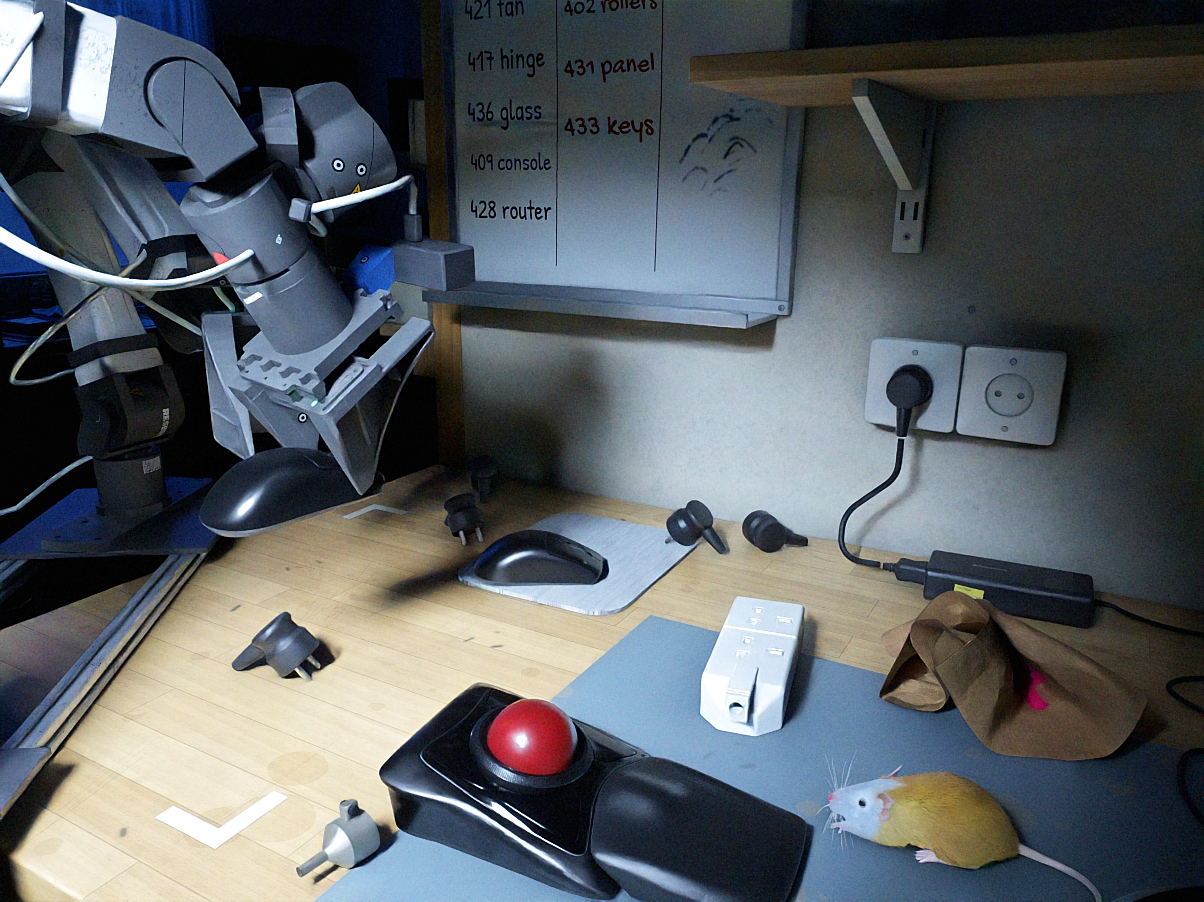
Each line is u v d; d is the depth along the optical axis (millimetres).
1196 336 772
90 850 507
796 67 641
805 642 749
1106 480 832
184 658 715
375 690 672
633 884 469
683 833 490
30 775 531
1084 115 775
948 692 640
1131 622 789
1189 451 794
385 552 926
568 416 1108
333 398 563
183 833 521
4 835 518
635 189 981
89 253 866
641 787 510
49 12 425
